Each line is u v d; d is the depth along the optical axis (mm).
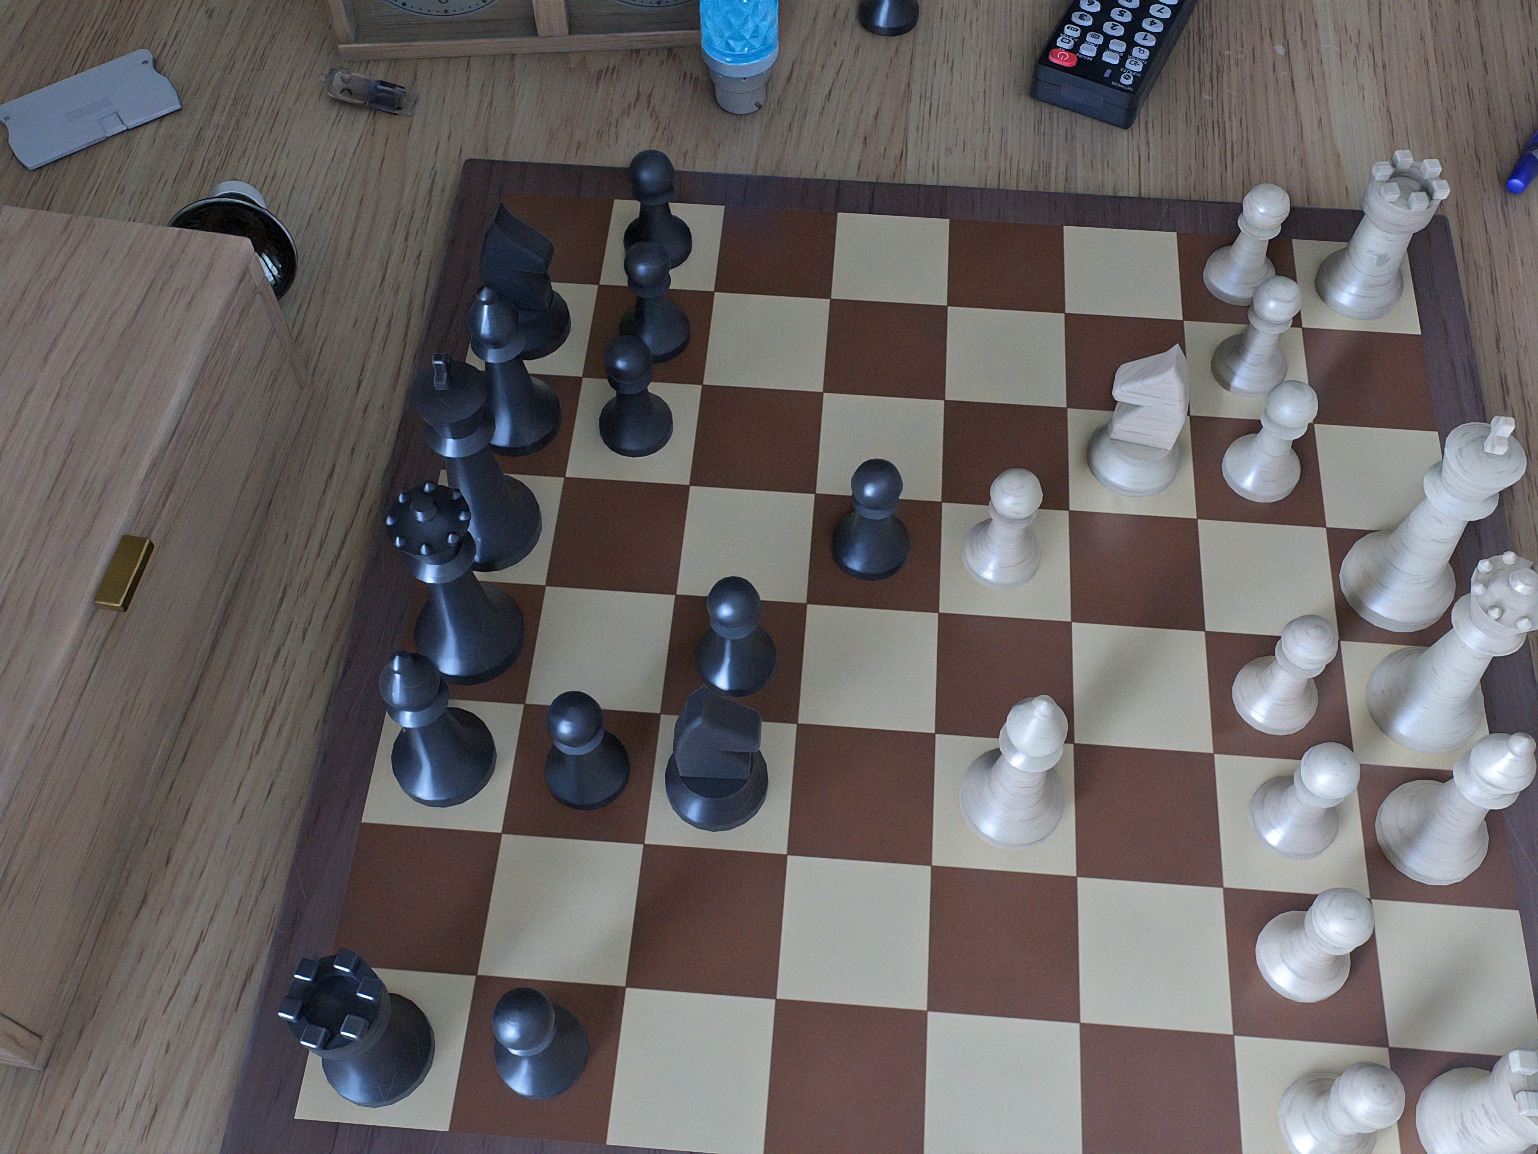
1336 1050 449
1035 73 657
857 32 691
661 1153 435
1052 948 464
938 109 666
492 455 503
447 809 487
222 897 489
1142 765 494
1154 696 507
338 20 662
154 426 477
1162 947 464
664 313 566
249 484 544
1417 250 605
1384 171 544
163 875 493
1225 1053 449
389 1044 424
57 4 700
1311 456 555
